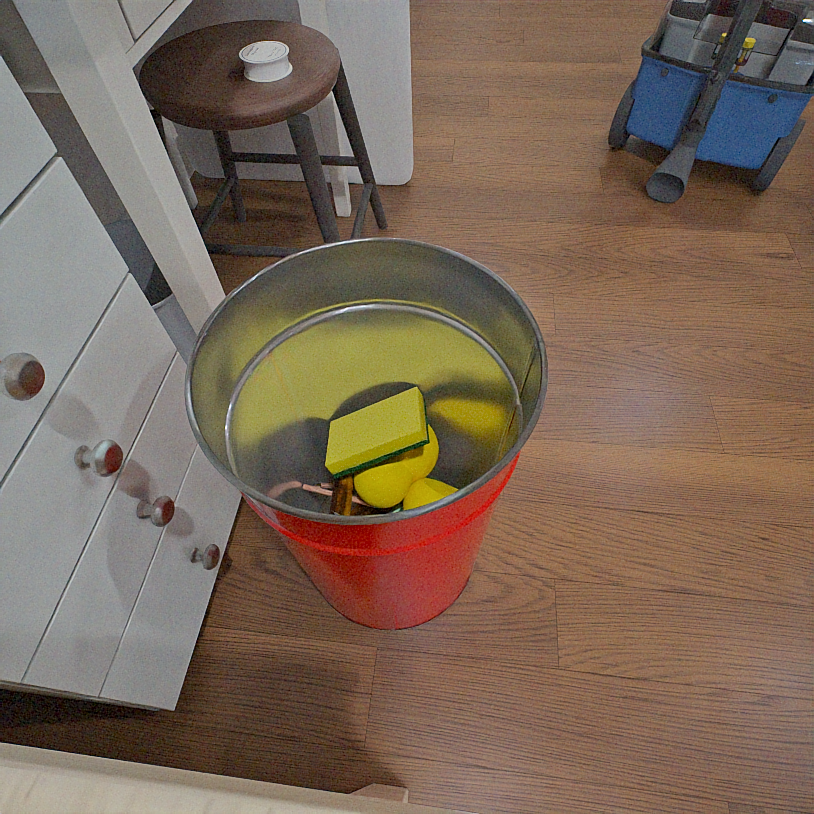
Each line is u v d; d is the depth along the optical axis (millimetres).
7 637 401
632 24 1927
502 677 726
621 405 976
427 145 1503
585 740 681
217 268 1229
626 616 766
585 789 652
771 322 1081
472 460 746
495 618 770
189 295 603
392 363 685
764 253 1201
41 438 418
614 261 1201
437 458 764
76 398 454
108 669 535
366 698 716
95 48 396
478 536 555
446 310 578
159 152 488
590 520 851
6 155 366
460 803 648
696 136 1224
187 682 734
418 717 702
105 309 489
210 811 62
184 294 602
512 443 542
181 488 650
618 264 1195
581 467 906
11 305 380
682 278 1163
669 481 886
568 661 735
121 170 475
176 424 625
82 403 462
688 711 696
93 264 462
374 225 1302
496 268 1200
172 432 618
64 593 460
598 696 709
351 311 605
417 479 753
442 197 1360
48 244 410
